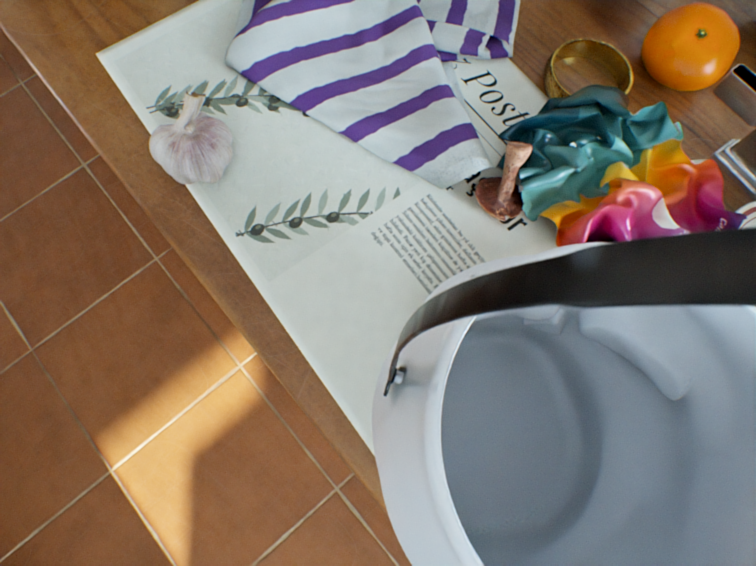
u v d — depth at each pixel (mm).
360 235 362
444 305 79
